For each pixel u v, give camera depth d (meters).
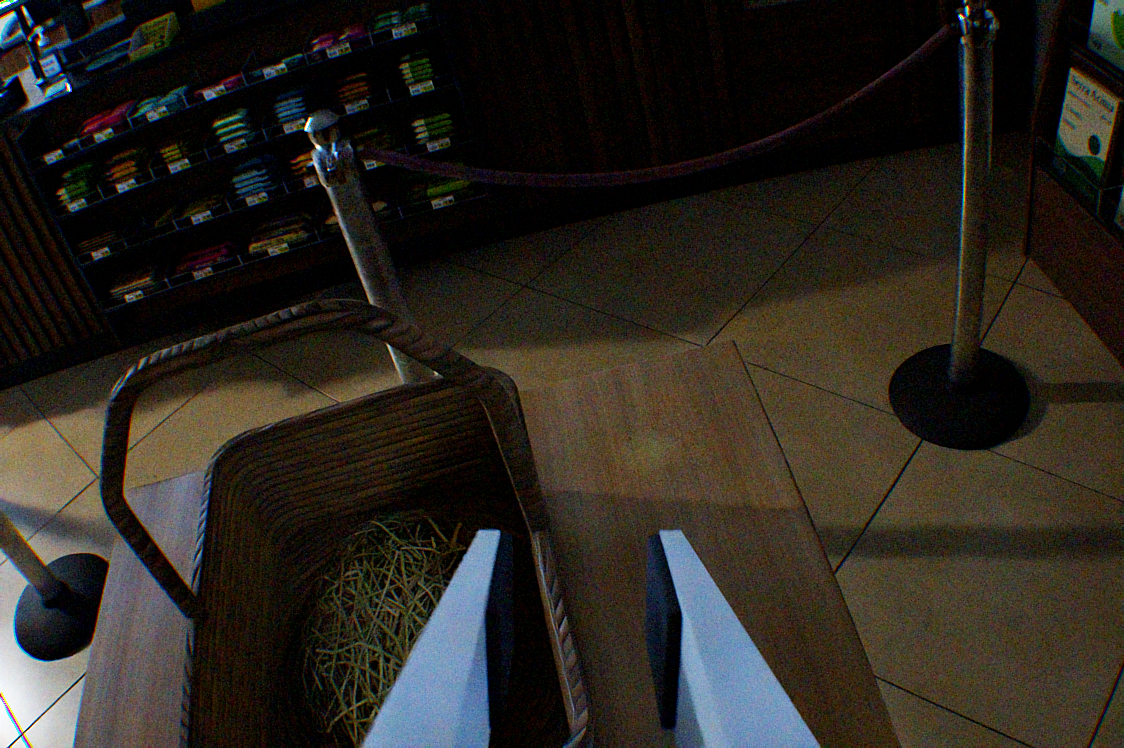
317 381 2.462
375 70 2.376
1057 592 1.520
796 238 2.518
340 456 0.748
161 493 0.871
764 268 2.441
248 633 0.648
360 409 0.727
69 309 2.649
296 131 2.269
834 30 2.465
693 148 2.642
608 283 2.526
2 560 2.165
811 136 2.685
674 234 2.647
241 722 0.580
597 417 0.830
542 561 0.572
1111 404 1.821
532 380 2.283
